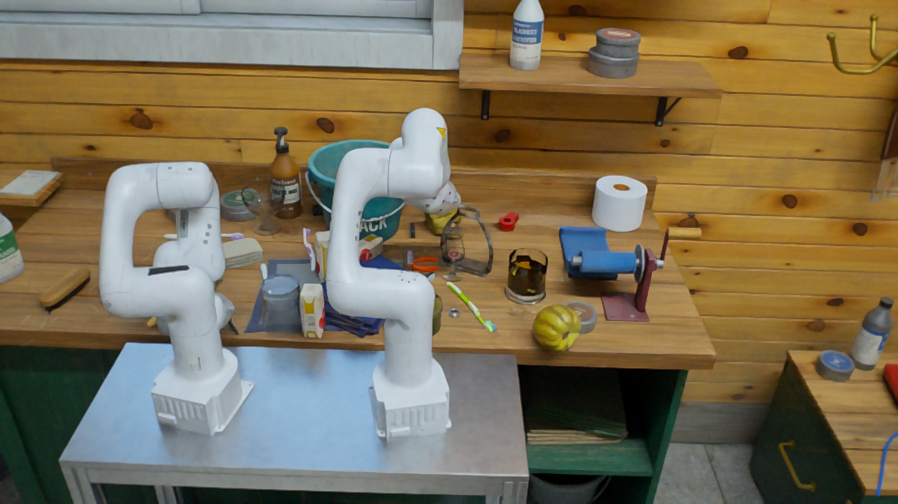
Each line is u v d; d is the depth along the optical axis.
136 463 1.199
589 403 1.804
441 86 1.834
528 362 1.483
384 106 1.864
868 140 1.885
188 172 1.256
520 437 1.273
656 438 1.723
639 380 1.892
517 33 1.643
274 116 1.884
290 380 1.379
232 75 1.836
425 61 1.783
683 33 1.753
